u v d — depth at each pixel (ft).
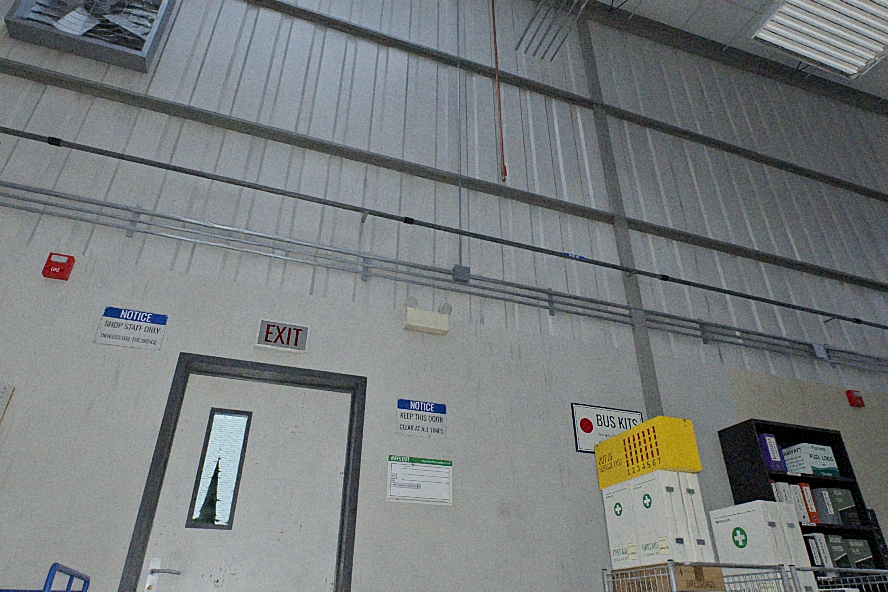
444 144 16.970
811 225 21.762
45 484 9.600
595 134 19.712
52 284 11.159
